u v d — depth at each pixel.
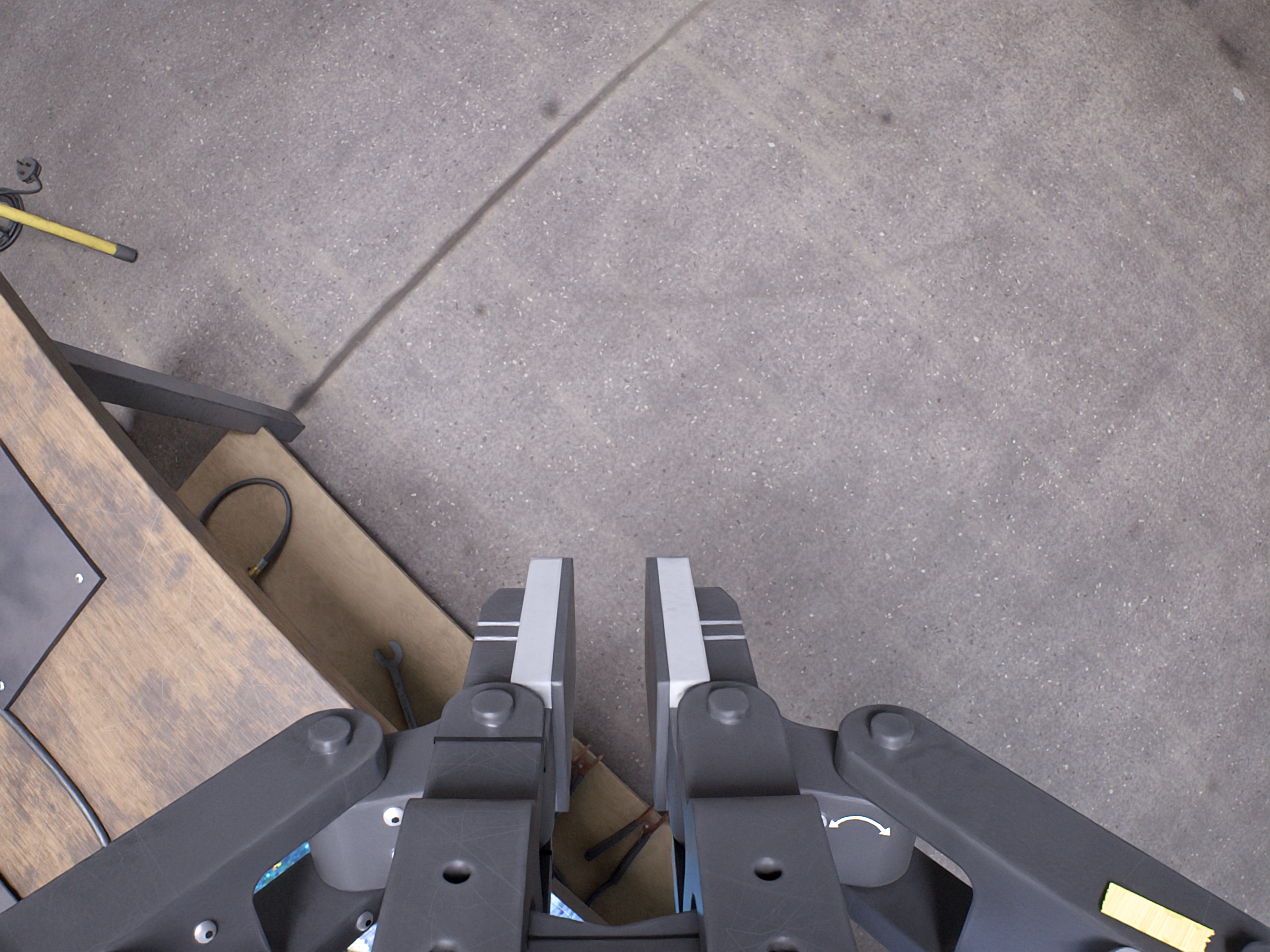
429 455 1.531
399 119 1.567
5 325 0.637
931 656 1.501
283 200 1.561
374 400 1.538
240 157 1.568
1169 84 1.558
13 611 0.614
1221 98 1.555
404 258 1.552
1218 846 1.470
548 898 0.099
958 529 1.513
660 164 1.556
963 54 1.563
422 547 1.522
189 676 0.619
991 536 1.512
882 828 0.095
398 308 1.547
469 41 1.575
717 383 1.532
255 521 1.368
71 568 0.615
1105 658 1.496
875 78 1.562
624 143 1.559
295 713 0.617
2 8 1.603
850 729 0.099
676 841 0.107
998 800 0.086
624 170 1.556
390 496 1.528
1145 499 1.512
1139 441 1.518
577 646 1.510
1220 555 1.503
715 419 1.529
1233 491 1.510
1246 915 0.067
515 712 0.101
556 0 1.578
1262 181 1.544
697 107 1.562
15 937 0.063
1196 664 1.492
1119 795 1.480
